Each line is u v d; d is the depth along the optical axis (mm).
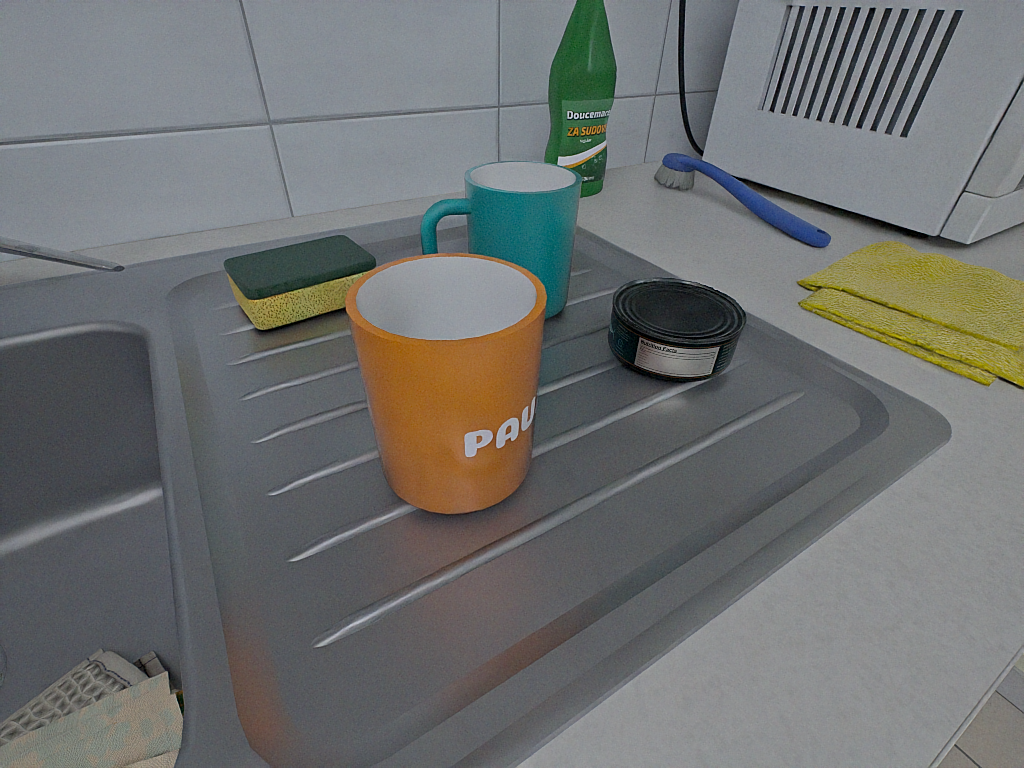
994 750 940
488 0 521
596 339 363
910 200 503
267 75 456
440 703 172
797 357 342
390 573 212
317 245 397
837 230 540
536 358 205
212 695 166
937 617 196
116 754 261
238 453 264
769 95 587
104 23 386
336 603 201
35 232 428
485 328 252
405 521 233
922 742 163
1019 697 987
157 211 465
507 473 227
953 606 200
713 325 320
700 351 304
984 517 236
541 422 290
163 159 448
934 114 467
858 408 307
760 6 566
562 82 525
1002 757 931
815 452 276
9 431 353
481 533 229
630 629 187
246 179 490
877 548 221
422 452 206
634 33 629
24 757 256
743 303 401
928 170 483
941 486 251
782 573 210
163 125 436
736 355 352
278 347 339
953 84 450
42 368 346
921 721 167
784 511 233
